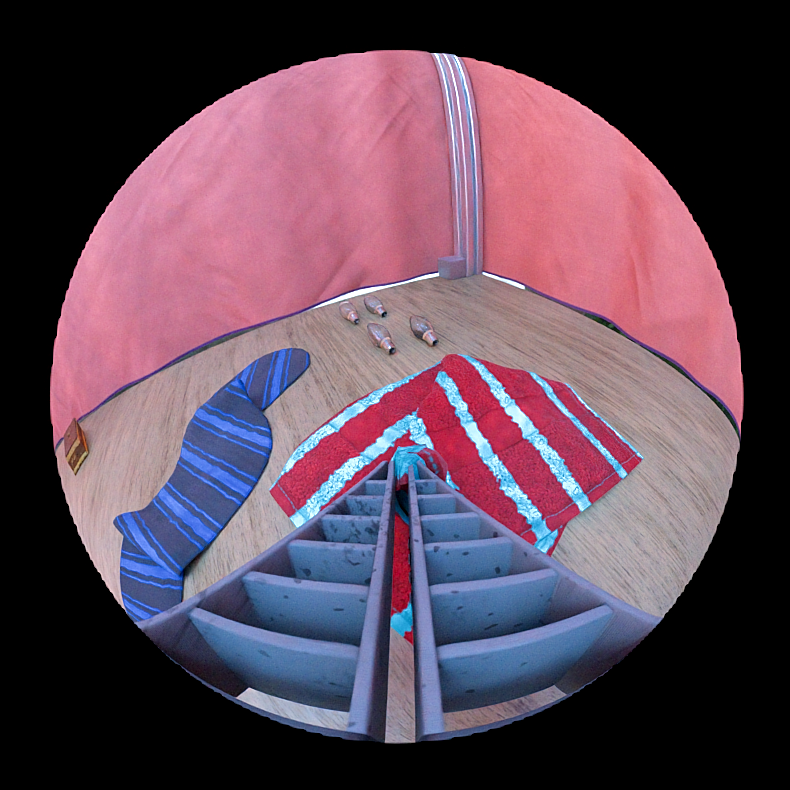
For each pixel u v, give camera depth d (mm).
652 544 104
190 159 203
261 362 302
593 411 192
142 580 104
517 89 194
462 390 190
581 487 138
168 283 295
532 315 340
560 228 310
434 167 377
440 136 338
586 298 334
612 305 306
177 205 240
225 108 161
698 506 105
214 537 142
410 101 280
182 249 282
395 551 133
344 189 352
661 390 204
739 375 115
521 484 147
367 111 269
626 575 97
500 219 405
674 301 204
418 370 262
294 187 308
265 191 287
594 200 241
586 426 179
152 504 156
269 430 213
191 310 338
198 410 218
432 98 282
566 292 355
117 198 141
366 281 461
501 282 451
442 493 69
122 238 203
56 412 198
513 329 312
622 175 184
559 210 295
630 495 135
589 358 256
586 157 206
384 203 379
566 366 248
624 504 132
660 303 223
